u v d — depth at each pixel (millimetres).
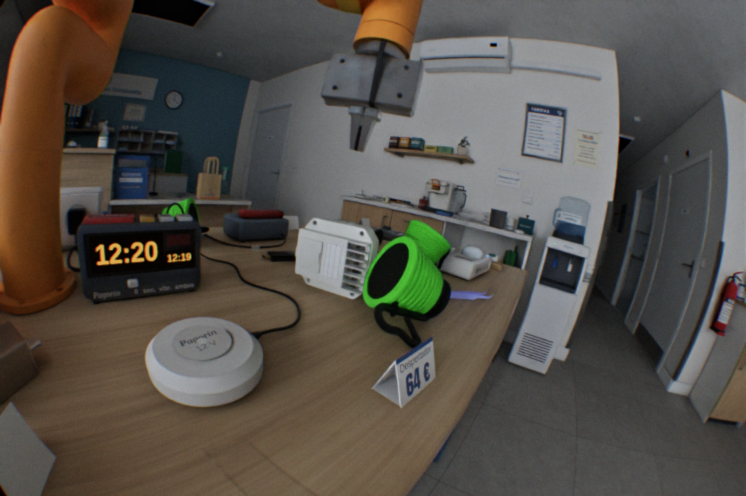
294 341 228
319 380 184
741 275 700
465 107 2071
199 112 3182
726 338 709
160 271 229
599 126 1454
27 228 97
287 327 239
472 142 2076
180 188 2940
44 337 92
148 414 100
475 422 1105
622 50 1147
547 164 1747
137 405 101
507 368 1615
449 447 942
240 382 139
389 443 135
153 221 219
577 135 1573
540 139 1749
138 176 1309
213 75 3122
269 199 3794
